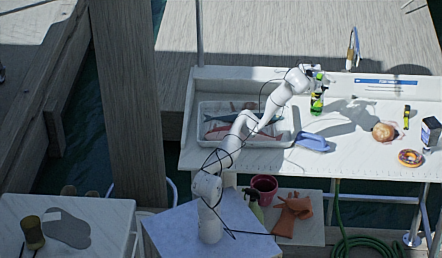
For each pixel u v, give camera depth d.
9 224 2.895
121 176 4.005
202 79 3.354
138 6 3.335
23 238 2.837
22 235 2.849
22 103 4.659
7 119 4.531
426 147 3.103
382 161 3.095
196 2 3.184
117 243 2.813
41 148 4.867
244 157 3.123
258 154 3.137
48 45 5.192
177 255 2.812
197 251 2.827
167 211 2.997
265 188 3.704
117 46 3.426
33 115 4.749
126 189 4.058
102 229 2.870
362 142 3.193
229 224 2.937
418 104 3.403
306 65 3.049
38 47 5.443
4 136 4.402
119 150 3.875
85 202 2.989
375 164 3.080
